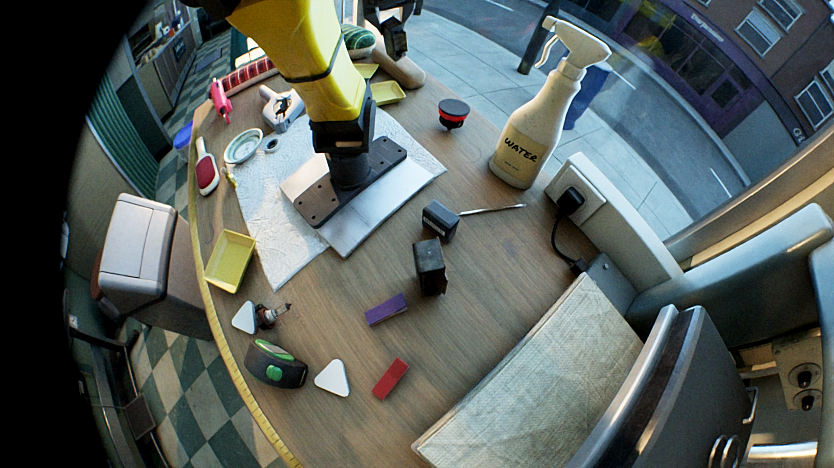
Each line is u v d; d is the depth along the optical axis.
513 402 0.233
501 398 0.231
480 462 0.198
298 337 0.244
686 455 0.105
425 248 0.242
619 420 0.135
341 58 0.147
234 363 0.190
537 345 0.265
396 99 0.431
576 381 0.262
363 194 0.336
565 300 0.299
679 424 0.112
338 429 0.220
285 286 0.259
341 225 0.308
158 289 0.256
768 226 0.233
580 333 0.288
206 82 1.058
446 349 0.305
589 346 0.285
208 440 0.446
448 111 0.393
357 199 0.330
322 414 0.220
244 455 0.536
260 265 0.253
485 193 0.419
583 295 0.310
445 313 0.323
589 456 0.121
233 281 0.223
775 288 0.149
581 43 0.213
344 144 0.270
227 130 0.286
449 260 0.353
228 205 0.253
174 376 0.457
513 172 0.415
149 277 0.223
